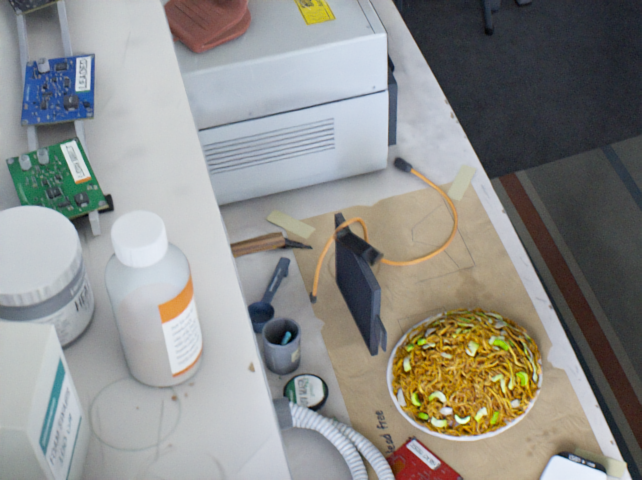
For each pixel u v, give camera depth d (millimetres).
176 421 691
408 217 1421
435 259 1356
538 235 2314
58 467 613
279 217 1460
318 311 1324
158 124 927
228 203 1498
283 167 1454
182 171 879
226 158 1429
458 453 1122
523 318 1254
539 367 1167
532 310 1260
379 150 1462
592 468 1037
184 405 700
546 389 1165
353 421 1185
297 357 1246
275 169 1454
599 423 1110
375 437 1162
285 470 647
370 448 1133
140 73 985
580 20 2884
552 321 1242
